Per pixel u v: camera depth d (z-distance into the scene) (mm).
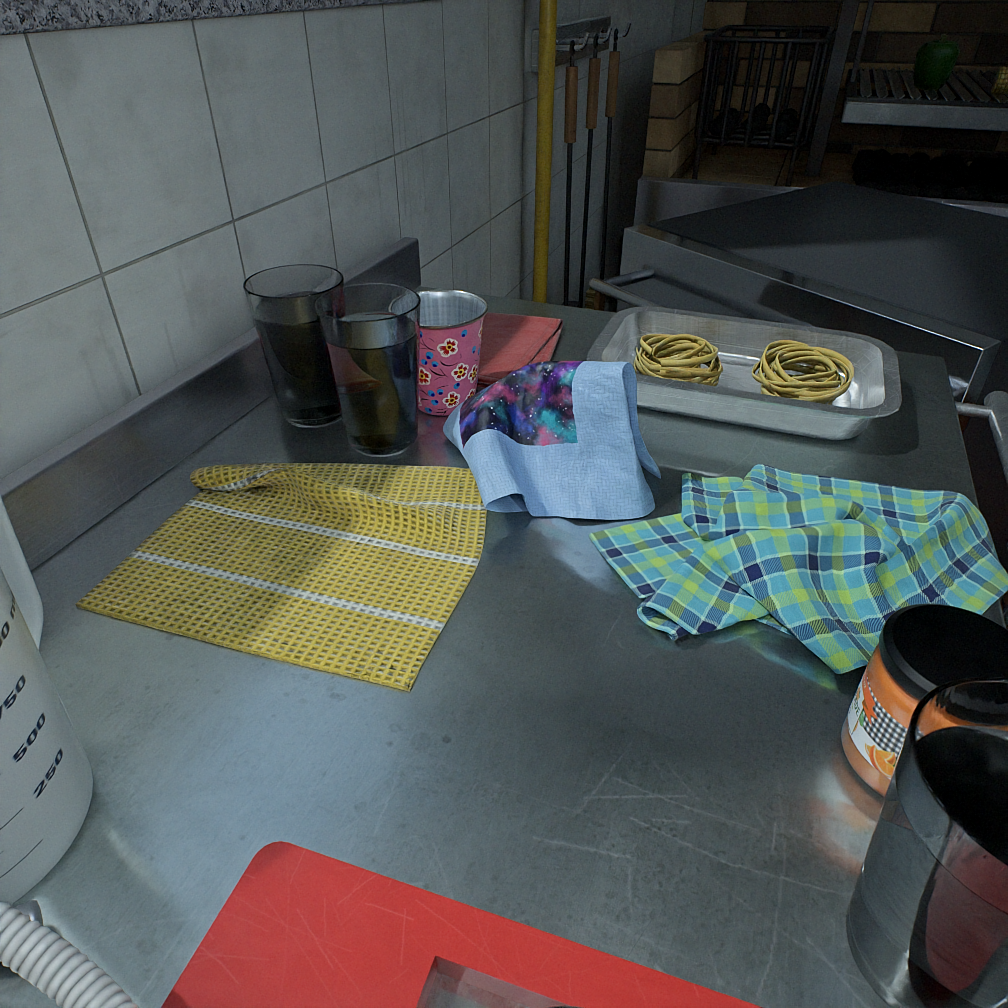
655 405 662
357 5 743
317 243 771
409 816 352
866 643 436
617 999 276
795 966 298
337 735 390
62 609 469
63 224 500
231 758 379
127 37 515
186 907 319
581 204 1663
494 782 367
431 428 651
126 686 418
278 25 651
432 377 636
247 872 316
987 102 1457
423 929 297
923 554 473
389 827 348
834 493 564
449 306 671
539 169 1232
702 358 667
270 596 475
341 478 583
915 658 326
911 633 338
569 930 310
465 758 378
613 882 326
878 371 663
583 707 404
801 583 441
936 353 879
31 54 456
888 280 1020
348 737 389
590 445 543
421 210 967
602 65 1588
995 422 679
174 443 596
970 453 981
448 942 293
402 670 423
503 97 1137
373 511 531
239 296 677
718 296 1119
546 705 405
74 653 438
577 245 1703
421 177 949
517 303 892
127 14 505
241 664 431
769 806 355
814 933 309
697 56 1736
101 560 508
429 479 581
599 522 538
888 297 968
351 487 572
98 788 366
